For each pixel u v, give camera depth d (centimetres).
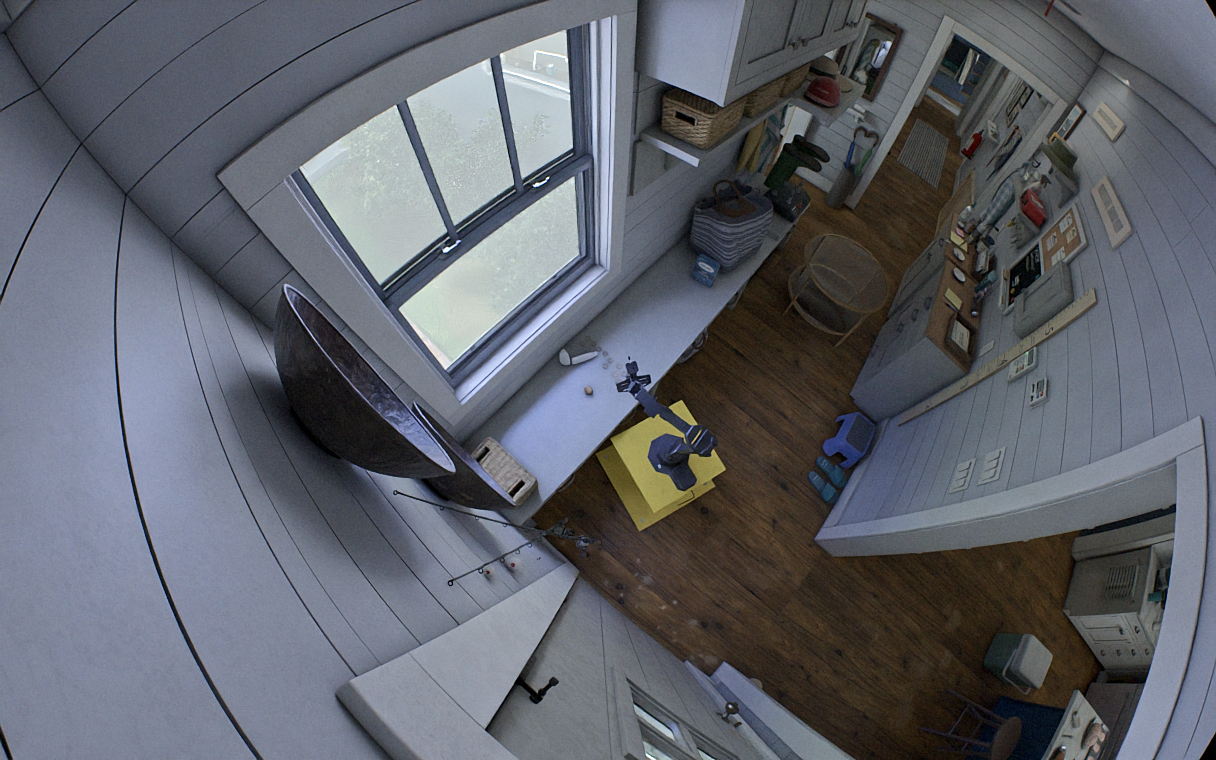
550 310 178.3
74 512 8.8
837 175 316.9
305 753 11.6
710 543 214.7
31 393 8.5
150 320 26.8
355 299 85.8
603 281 189.7
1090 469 51.6
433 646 30.2
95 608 7.1
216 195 46.2
